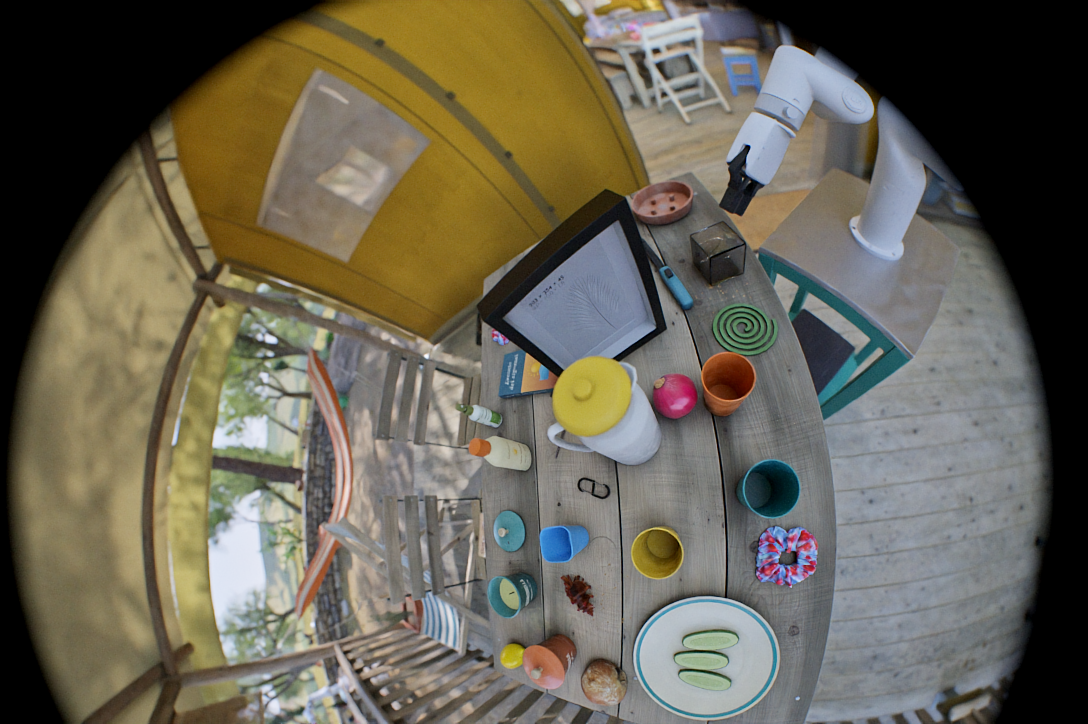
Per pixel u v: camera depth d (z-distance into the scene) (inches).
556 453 21.17
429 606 62.27
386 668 50.40
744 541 12.58
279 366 687.52
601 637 17.81
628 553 17.19
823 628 8.66
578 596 17.95
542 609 21.36
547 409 22.12
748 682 10.68
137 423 19.32
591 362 9.66
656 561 14.97
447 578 77.96
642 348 17.01
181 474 34.93
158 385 24.09
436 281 62.17
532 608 21.99
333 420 63.07
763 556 11.45
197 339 34.25
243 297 37.97
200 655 30.20
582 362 9.91
